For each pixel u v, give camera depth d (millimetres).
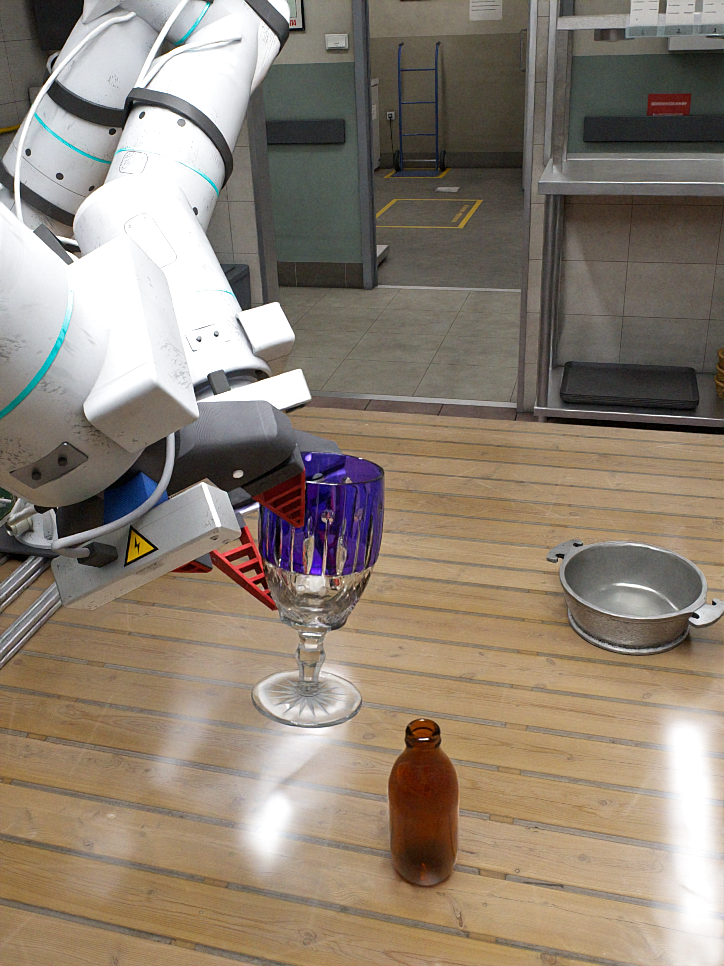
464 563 1226
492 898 764
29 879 799
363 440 1585
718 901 751
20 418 375
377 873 791
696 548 1235
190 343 697
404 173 8980
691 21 2668
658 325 3394
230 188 3567
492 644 1069
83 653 1084
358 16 4713
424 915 752
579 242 3333
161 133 851
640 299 3368
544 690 994
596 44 4511
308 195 5205
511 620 1109
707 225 3199
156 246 718
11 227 357
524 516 1330
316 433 1620
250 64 922
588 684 999
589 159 3197
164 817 856
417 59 8833
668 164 3044
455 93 8885
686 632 1064
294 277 5444
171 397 390
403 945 729
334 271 5366
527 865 792
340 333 4651
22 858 819
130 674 1046
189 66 862
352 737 942
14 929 754
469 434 1590
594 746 916
